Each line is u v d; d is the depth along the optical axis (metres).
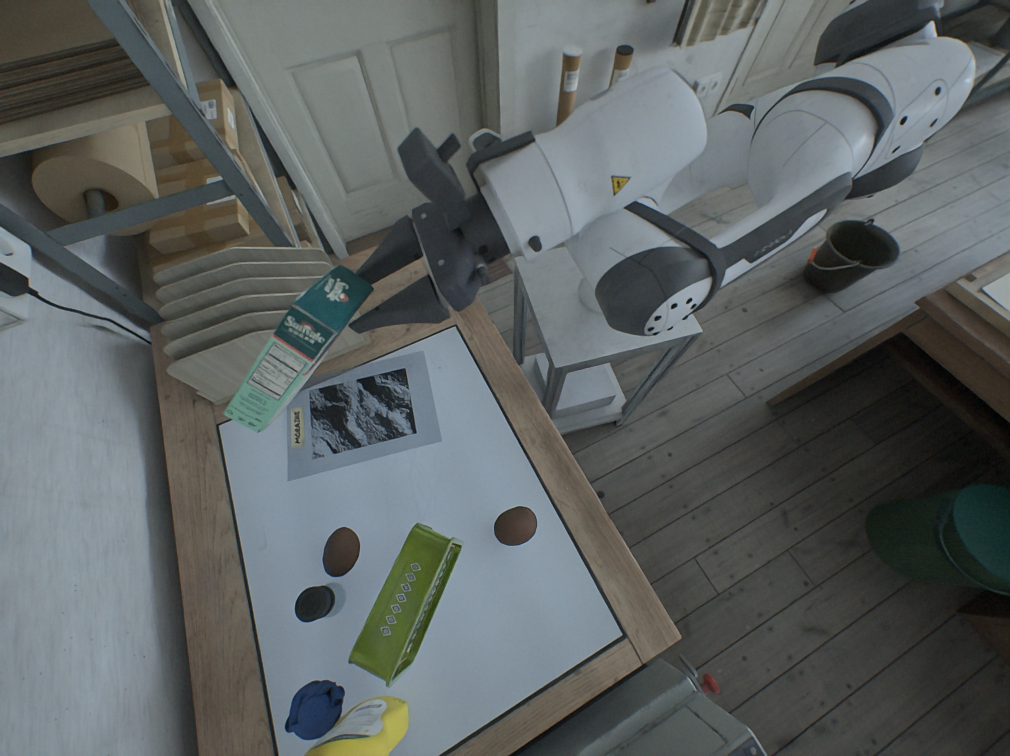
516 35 1.556
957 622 1.334
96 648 0.508
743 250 0.330
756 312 1.907
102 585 0.549
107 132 0.741
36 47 0.550
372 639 0.473
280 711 0.539
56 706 0.445
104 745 0.471
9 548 0.468
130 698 0.520
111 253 0.901
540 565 0.614
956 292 1.006
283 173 1.546
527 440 0.704
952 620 1.336
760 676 1.273
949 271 2.000
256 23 1.304
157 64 0.558
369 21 1.431
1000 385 0.982
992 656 1.292
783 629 1.329
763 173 0.384
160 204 0.700
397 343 0.800
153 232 0.859
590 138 0.283
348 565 0.600
